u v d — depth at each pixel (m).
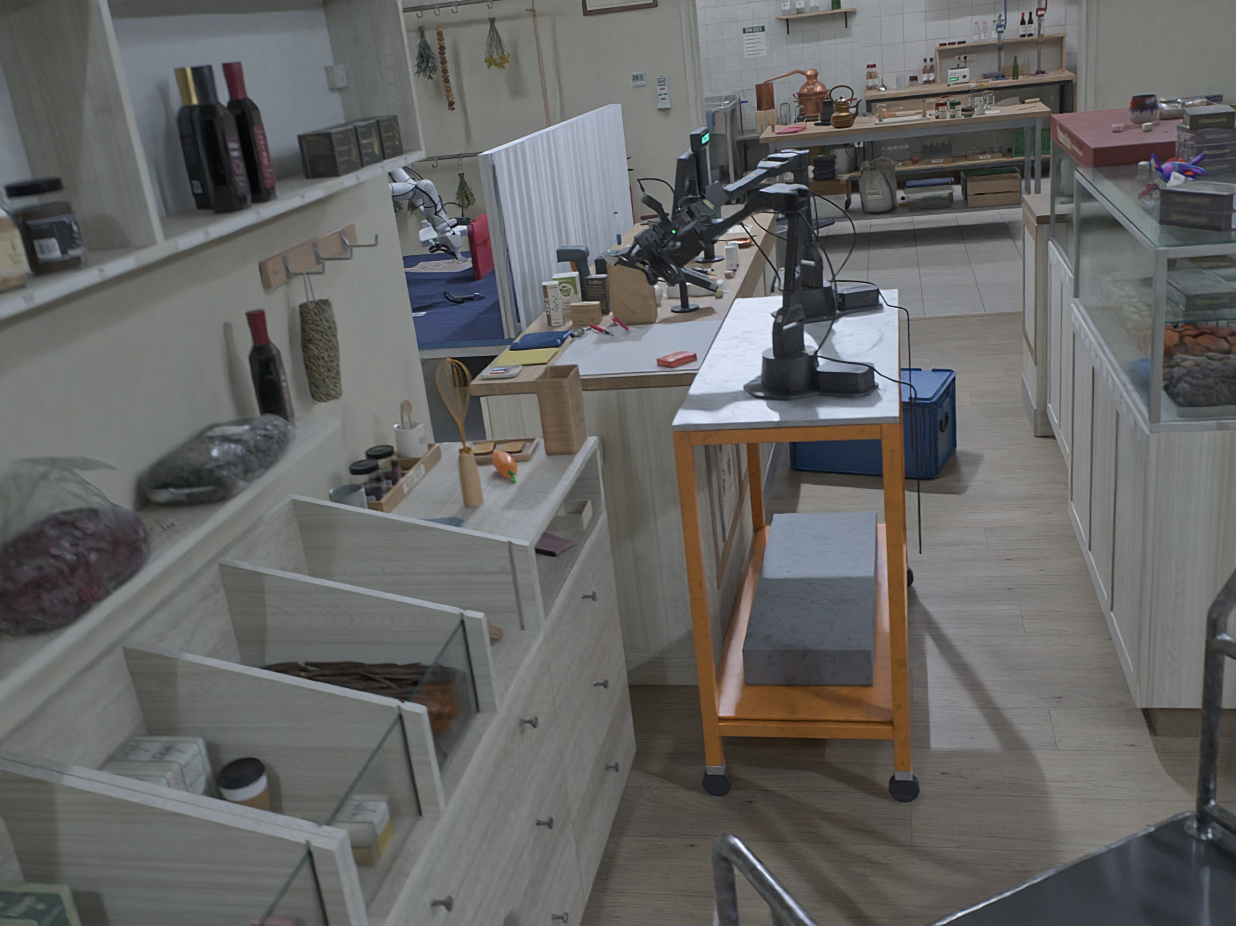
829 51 11.491
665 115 6.719
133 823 1.463
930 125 8.536
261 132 1.923
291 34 2.334
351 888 1.453
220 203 1.851
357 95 2.523
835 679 2.943
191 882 1.478
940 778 2.923
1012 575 3.859
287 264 2.260
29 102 1.578
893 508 2.590
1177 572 2.792
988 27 11.150
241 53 2.151
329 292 2.471
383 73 2.496
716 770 2.921
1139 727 3.025
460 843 1.807
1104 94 6.244
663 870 2.723
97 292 1.752
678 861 2.746
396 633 1.974
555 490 2.425
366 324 2.638
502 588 2.223
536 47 6.727
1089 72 6.210
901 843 2.718
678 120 6.714
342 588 1.966
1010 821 2.746
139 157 1.581
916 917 2.498
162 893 1.495
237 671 1.720
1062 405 4.490
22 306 1.358
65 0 1.519
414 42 6.851
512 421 3.267
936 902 2.532
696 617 2.784
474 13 6.728
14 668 1.377
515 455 2.609
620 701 2.839
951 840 2.709
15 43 1.553
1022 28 10.983
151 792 1.468
